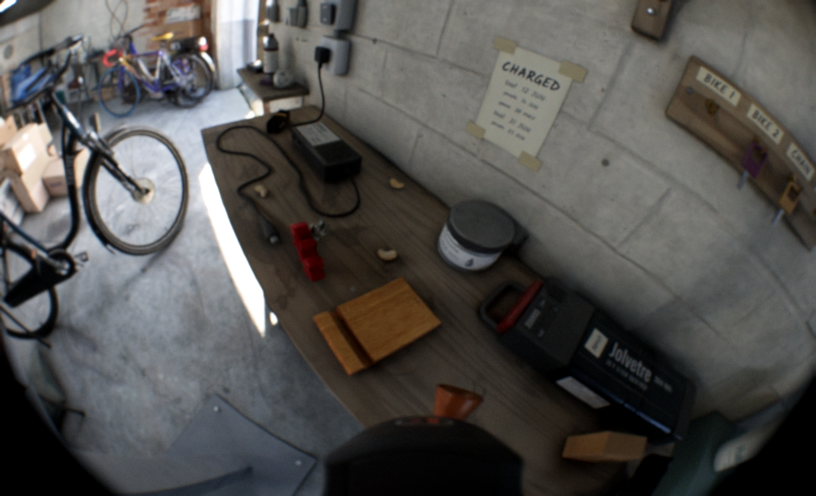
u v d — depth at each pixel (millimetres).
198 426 451
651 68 193
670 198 217
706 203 182
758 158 115
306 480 427
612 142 256
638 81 210
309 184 462
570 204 319
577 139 287
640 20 168
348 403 199
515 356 270
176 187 1406
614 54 218
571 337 244
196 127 2035
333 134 533
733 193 153
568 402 213
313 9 598
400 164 549
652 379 182
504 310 326
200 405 536
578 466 132
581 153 288
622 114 236
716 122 147
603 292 309
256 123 605
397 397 214
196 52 2071
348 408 194
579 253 327
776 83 78
